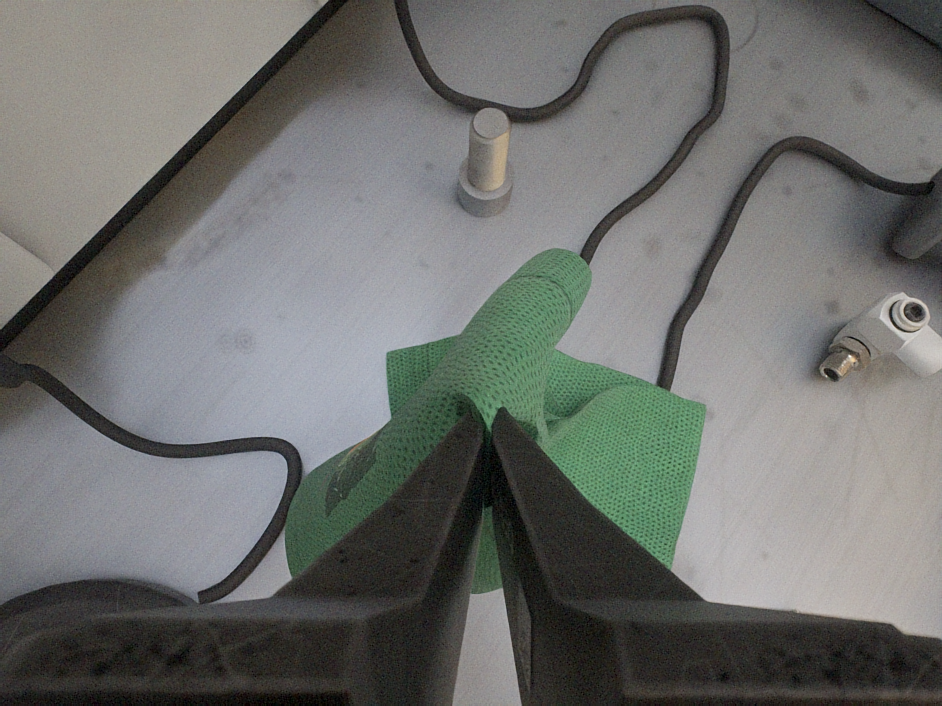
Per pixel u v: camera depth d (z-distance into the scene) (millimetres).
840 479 340
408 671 67
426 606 74
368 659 52
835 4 420
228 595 315
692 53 406
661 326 359
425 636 75
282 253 362
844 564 329
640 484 328
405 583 74
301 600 68
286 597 71
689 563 327
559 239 370
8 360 253
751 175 377
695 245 372
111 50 241
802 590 325
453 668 98
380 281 360
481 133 312
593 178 381
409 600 69
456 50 401
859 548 331
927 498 339
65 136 247
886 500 338
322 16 431
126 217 391
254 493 328
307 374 345
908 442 347
